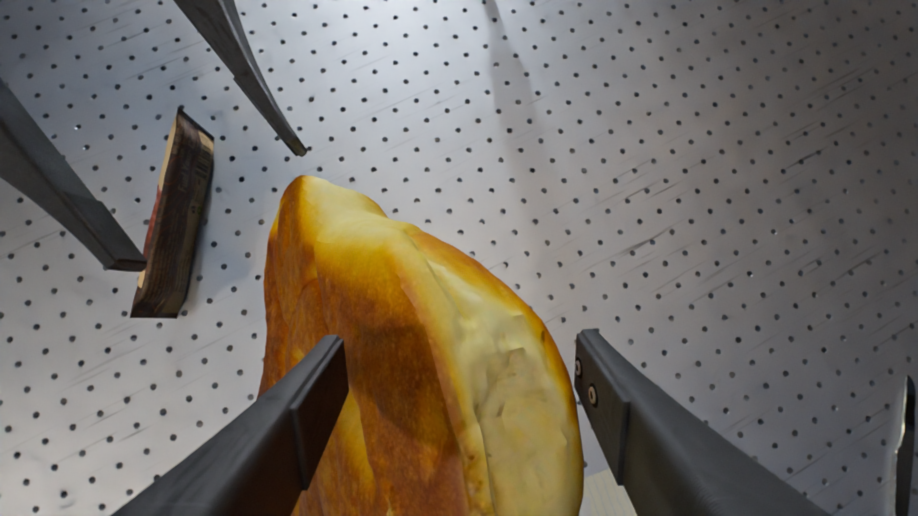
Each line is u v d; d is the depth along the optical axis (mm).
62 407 369
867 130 458
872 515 387
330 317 111
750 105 456
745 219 433
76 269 391
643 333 406
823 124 459
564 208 425
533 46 459
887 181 448
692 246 425
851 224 437
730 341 409
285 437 66
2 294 384
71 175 141
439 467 74
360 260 97
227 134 421
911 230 440
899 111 464
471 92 443
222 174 414
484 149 432
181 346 383
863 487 391
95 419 369
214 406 376
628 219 426
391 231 101
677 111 451
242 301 393
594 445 386
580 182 431
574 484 83
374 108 434
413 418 79
